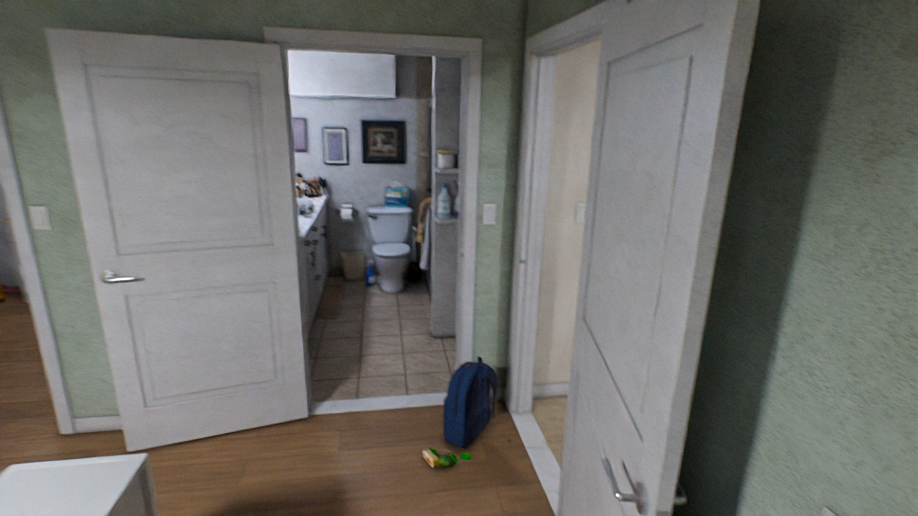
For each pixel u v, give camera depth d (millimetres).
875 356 758
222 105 2268
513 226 2784
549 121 2502
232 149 2332
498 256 2818
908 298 709
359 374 3342
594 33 1777
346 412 2916
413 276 5164
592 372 1524
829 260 832
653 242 1034
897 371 726
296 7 2298
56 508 1217
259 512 2178
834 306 825
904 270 713
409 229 5126
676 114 934
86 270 2456
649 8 1104
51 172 2311
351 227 5194
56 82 2022
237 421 2690
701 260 826
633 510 1093
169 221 2313
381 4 2356
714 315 1124
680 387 892
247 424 2716
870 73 756
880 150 743
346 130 4887
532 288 2746
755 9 719
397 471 2448
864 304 773
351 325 4098
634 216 1169
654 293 1018
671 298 920
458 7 2419
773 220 949
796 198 895
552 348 3050
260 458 2514
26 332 3818
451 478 2411
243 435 2686
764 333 978
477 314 2897
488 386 2758
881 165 742
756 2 717
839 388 819
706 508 1167
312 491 2306
